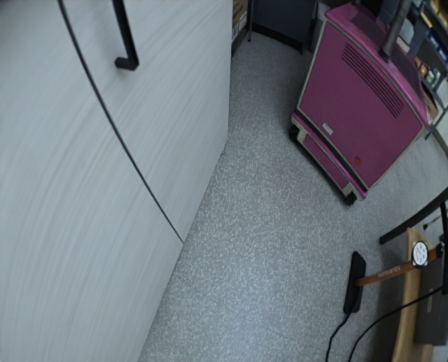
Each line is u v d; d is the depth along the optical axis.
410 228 0.553
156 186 0.386
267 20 1.287
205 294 0.740
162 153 0.370
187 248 0.812
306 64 1.320
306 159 0.979
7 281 0.082
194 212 0.735
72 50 0.121
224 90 0.626
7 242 0.086
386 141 0.510
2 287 0.073
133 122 0.256
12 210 0.092
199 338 0.670
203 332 0.680
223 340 0.668
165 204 0.456
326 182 0.927
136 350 0.505
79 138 0.168
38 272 0.132
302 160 0.977
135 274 0.391
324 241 0.811
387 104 0.445
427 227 0.736
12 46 0.055
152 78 0.263
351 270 0.734
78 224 0.195
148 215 0.386
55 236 0.157
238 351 0.649
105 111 0.205
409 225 0.548
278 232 0.835
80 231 0.201
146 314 0.522
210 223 0.855
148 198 0.367
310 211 0.869
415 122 0.359
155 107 0.298
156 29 0.227
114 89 0.198
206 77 0.453
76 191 0.182
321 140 0.830
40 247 0.134
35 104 0.100
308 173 0.947
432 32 0.529
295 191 0.909
